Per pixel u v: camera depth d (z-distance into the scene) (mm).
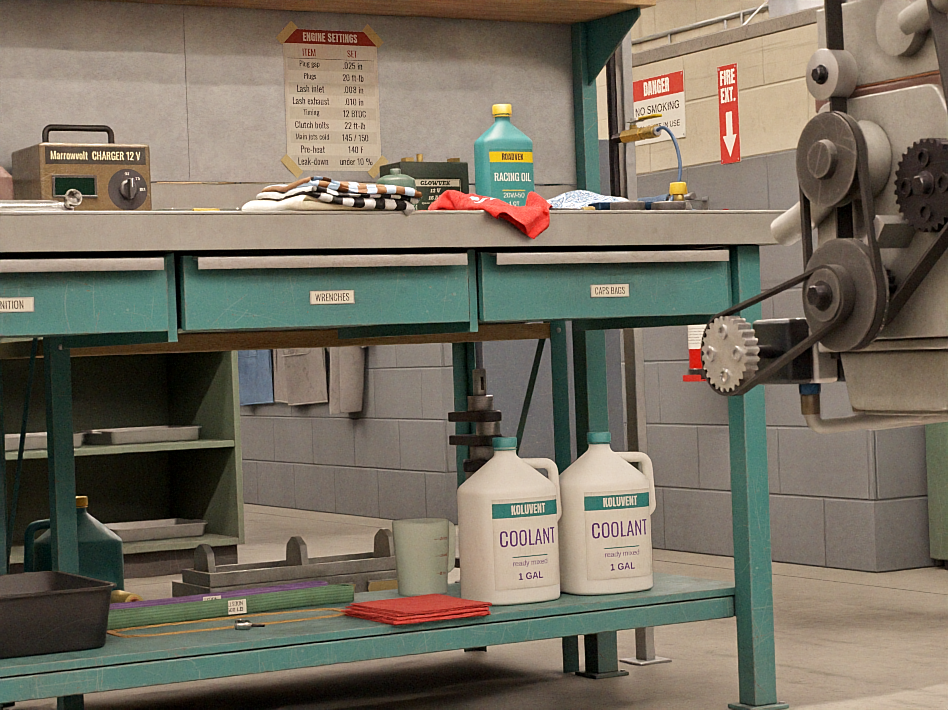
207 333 4006
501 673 4362
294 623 3566
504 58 4254
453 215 3470
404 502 8400
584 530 3793
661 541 6842
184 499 7121
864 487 5955
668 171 6736
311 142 4039
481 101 4226
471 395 4702
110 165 3637
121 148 3647
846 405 6011
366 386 8657
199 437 6986
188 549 6686
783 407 6263
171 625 3604
